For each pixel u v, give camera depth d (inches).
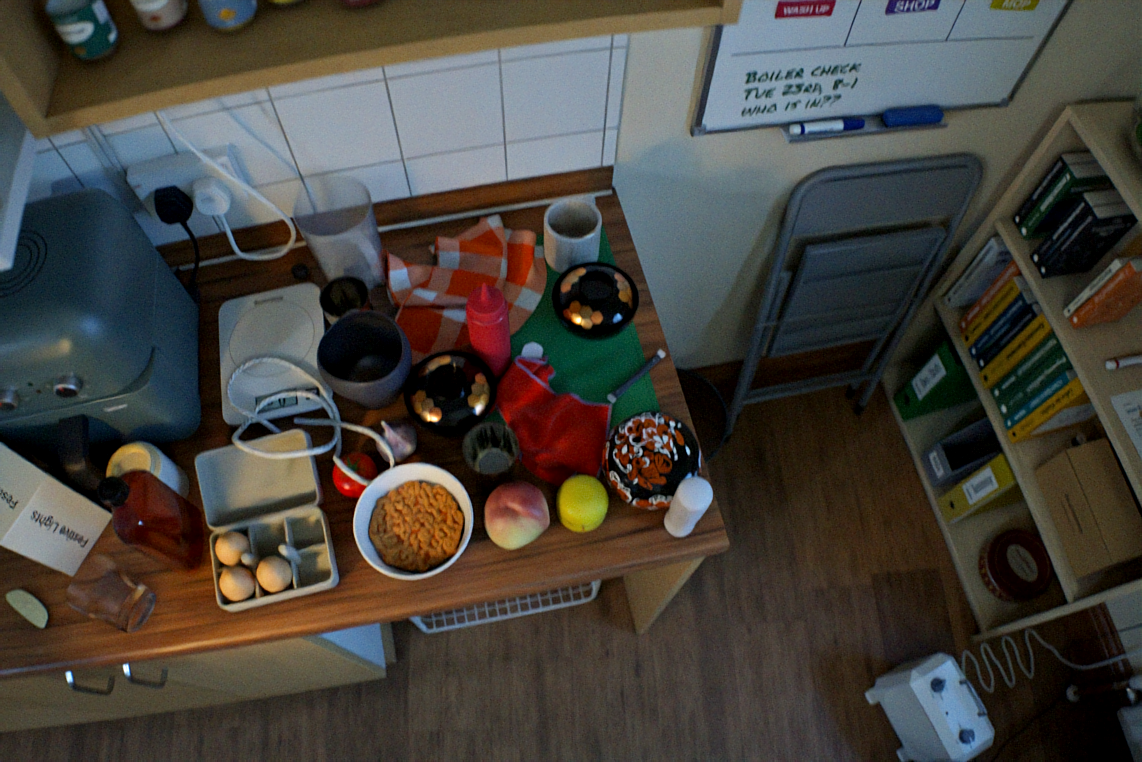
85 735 63.97
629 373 41.93
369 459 37.83
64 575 36.06
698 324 67.36
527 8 22.98
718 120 43.86
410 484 37.28
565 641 69.67
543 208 47.15
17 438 34.60
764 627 70.41
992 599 68.51
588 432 39.67
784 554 73.67
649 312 43.78
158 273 37.03
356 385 36.58
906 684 59.93
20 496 31.44
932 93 44.86
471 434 36.64
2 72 18.94
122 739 64.05
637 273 45.01
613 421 40.61
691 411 74.86
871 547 74.01
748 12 36.86
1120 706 62.60
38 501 31.89
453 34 22.34
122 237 33.39
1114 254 55.60
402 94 37.46
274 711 66.00
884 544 74.16
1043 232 55.14
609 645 69.56
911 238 56.07
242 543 35.38
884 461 78.27
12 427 33.60
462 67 36.77
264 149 38.47
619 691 67.66
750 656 69.17
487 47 22.89
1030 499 58.72
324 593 36.20
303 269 43.88
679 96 42.03
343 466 36.89
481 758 64.76
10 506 31.20
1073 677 67.73
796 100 43.47
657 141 45.10
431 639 69.50
